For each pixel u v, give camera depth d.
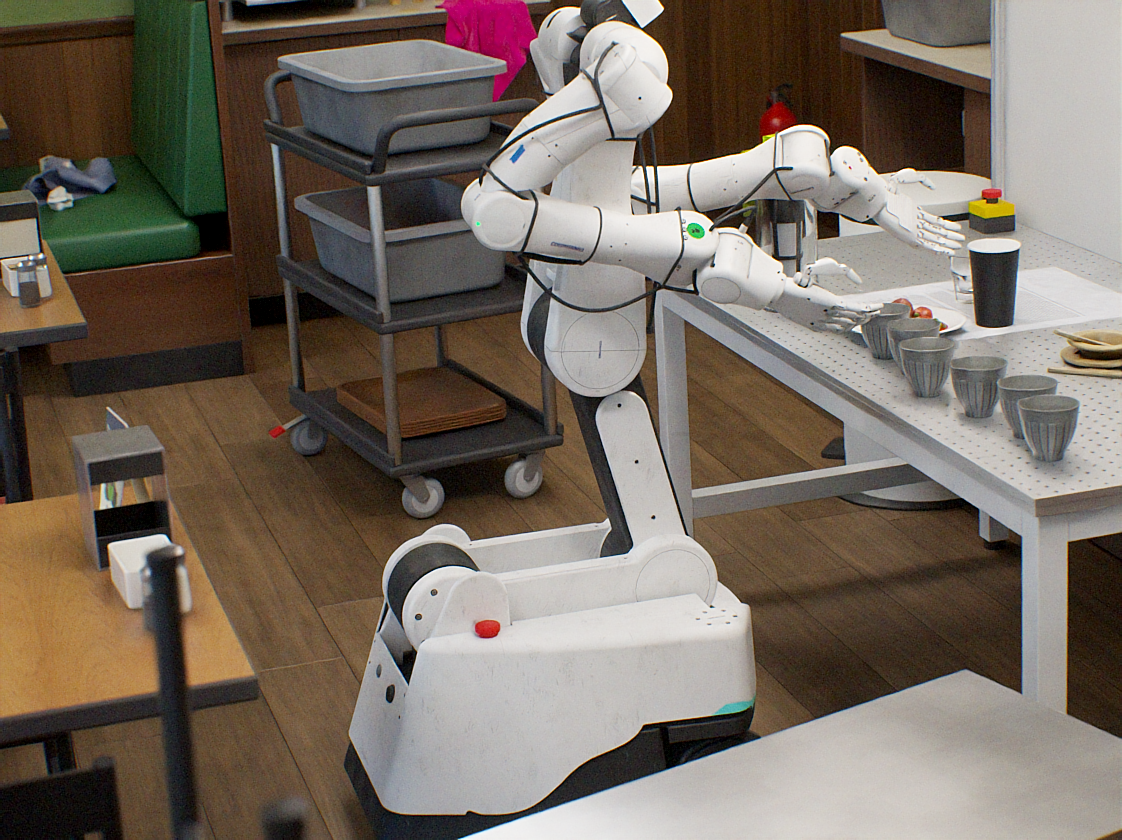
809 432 5.865
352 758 4.002
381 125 5.250
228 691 2.690
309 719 4.388
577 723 3.694
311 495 5.624
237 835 3.955
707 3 7.997
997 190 4.734
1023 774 2.788
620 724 3.705
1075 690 4.314
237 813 4.034
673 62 8.015
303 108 5.591
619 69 3.404
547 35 3.791
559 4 7.847
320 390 5.926
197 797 1.704
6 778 4.220
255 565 5.190
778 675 4.456
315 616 4.881
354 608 4.910
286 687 4.537
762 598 4.832
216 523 5.471
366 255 5.347
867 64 6.079
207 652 2.767
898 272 4.468
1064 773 2.784
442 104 5.294
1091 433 3.479
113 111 7.520
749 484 4.826
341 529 5.381
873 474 4.878
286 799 1.284
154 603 1.673
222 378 6.648
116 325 6.524
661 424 4.742
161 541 3.019
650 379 6.391
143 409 6.399
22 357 6.993
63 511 3.287
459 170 5.197
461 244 5.361
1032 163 4.708
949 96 6.170
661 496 3.837
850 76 7.663
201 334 6.600
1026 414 3.344
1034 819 2.678
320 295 5.538
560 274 3.693
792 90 8.152
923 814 2.706
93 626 2.867
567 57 3.731
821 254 4.641
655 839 2.685
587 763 3.708
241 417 6.273
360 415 5.635
